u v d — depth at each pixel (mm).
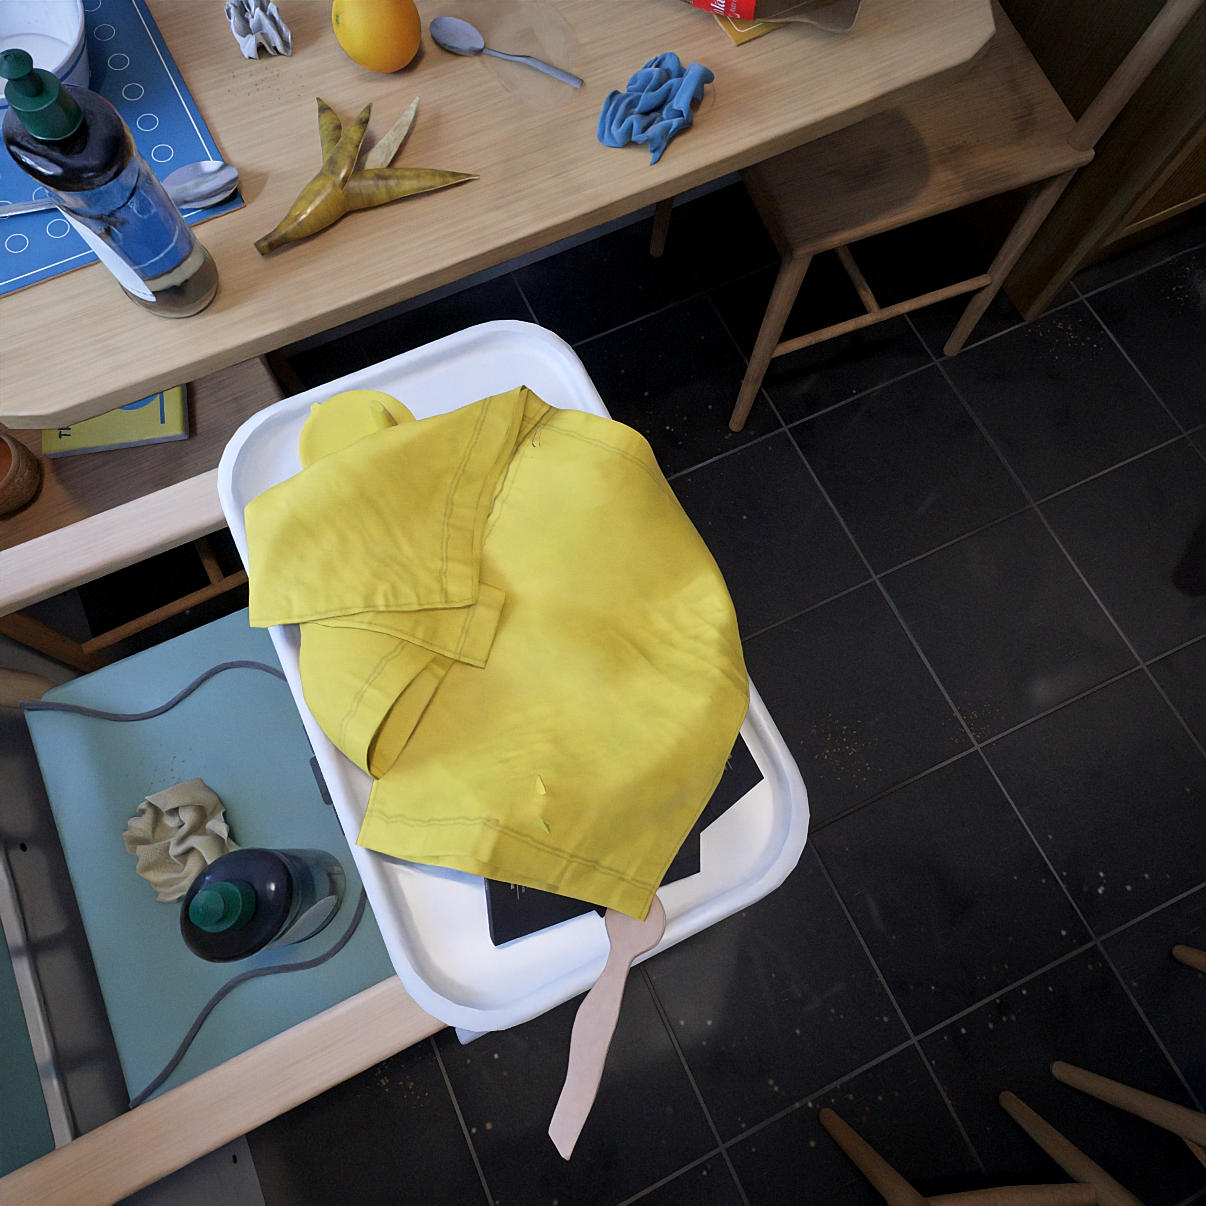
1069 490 1432
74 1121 855
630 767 468
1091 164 1280
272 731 735
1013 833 1269
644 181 689
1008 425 1466
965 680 1336
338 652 476
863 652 1347
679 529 544
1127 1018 1199
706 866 521
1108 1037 1192
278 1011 672
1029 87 1095
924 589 1379
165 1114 488
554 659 509
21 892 922
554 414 538
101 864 702
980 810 1278
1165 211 1344
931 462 1445
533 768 465
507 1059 1175
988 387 1487
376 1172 1136
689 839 502
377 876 503
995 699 1327
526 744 483
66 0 669
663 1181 1138
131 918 691
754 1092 1167
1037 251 1437
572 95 713
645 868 490
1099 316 1530
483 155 694
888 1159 1147
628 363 1495
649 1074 1172
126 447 936
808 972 1211
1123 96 997
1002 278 1298
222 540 1392
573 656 510
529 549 530
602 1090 1166
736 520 1411
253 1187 1113
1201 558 1398
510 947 506
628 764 469
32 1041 854
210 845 679
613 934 490
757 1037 1186
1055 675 1339
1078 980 1212
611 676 508
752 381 1312
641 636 536
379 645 480
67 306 649
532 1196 1130
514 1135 1150
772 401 1476
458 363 620
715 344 1508
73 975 945
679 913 509
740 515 1413
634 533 522
